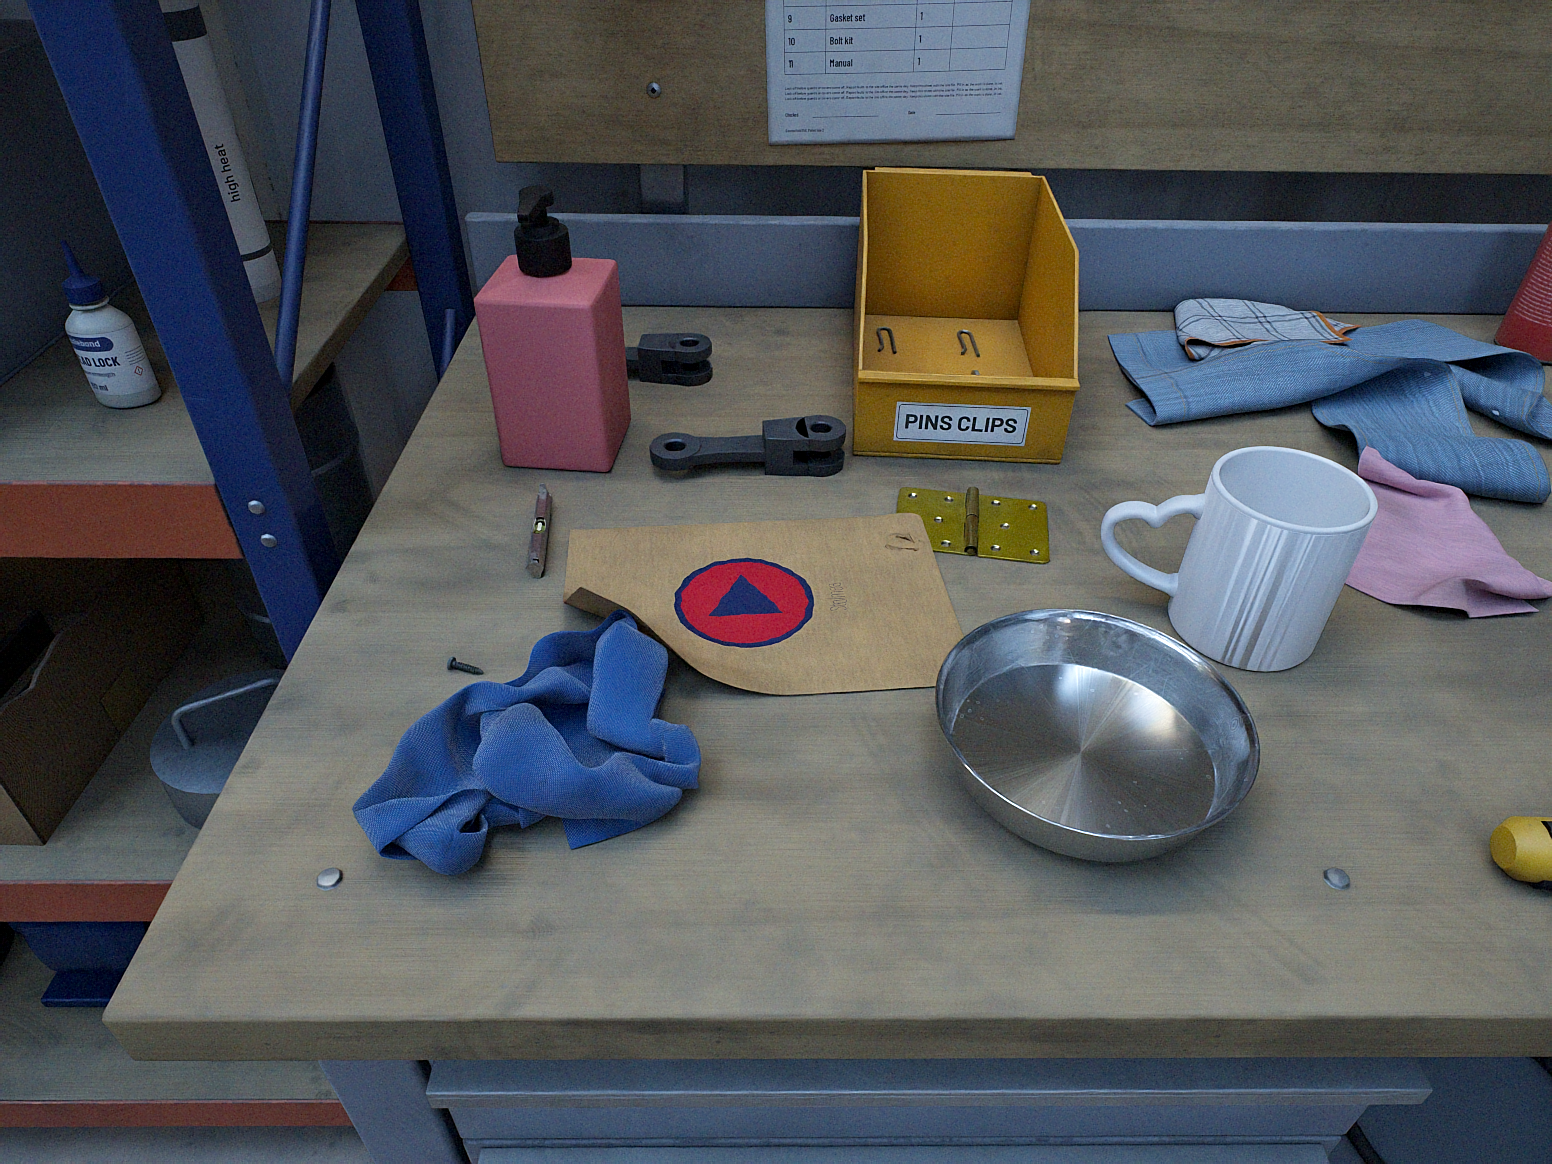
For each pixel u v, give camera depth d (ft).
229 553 2.095
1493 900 1.490
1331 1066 1.610
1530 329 2.830
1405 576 2.084
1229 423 2.575
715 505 2.255
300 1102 3.623
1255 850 1.553
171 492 2.001
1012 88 2.765
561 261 2.133
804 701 1.786
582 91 2.761
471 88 3.541
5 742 2.745
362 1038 1.356
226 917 1.437
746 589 2.021
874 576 2.059
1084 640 1.790
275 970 1.375
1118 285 3.045
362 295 2.721
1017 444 2.378
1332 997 1.368
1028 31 2.681
